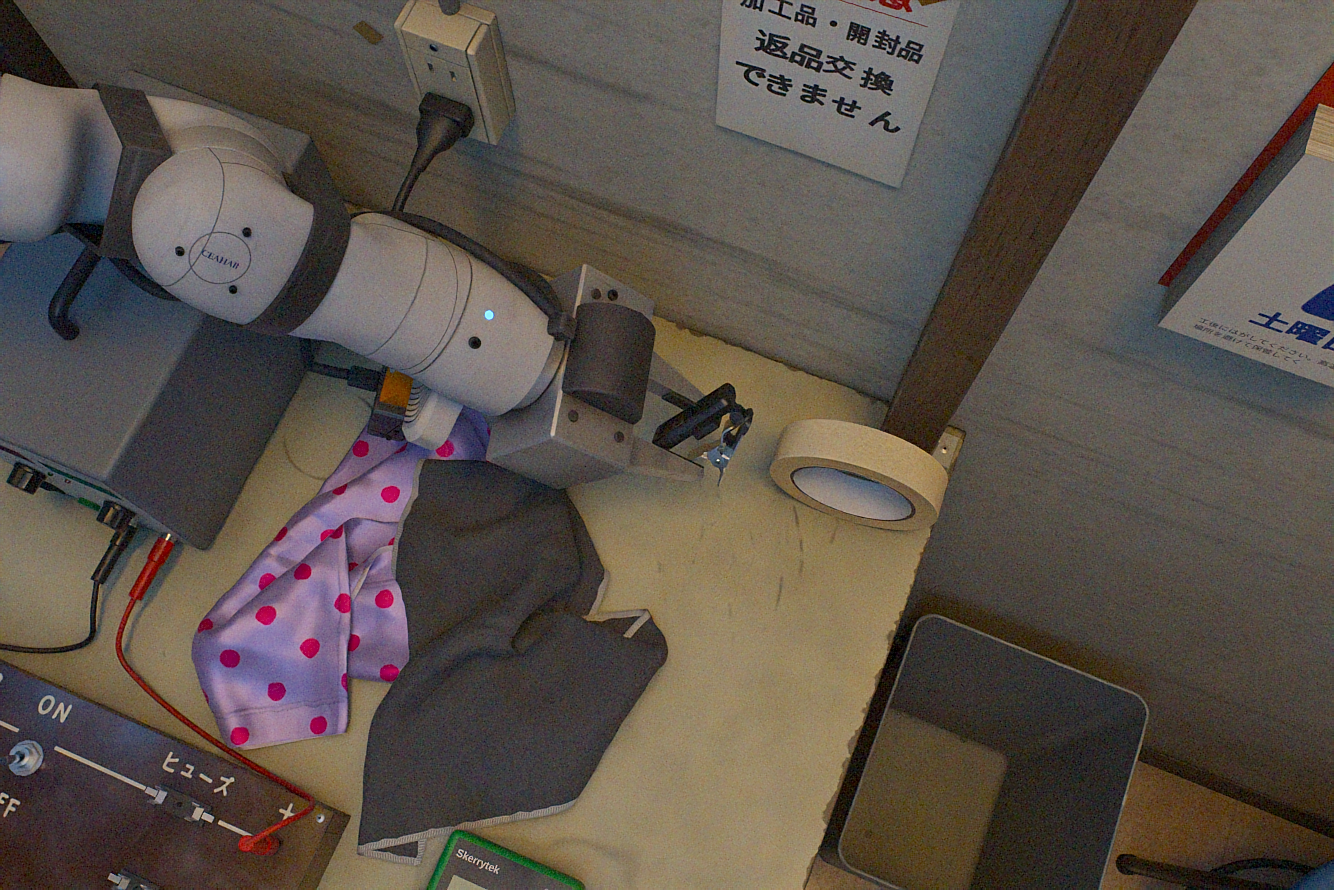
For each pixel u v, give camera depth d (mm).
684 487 838
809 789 771
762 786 771
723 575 817
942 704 1442
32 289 713
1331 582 849
